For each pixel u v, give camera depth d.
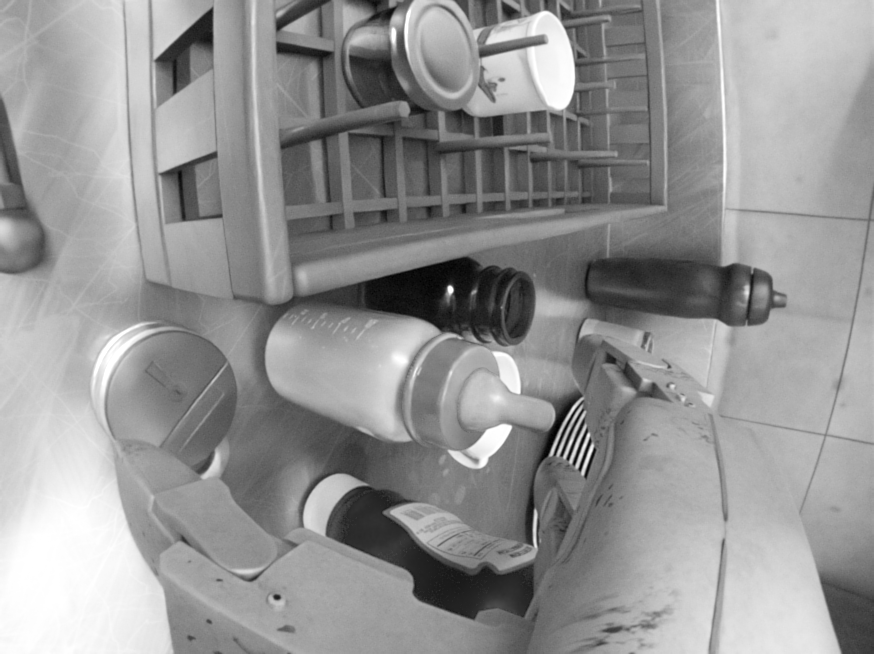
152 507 0.069
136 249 0.156
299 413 0.233
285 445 0.228
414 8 0.179
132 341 0.142
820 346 0.492
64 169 0.127
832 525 0.515
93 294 0.143
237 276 0.109
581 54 0.458
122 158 0.144
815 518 0.529
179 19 0.106
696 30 0.467
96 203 0.139
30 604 0.129
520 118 0.368
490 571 0.170
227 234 0.107
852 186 0.427
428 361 0.161
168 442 0.150
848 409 0.480
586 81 0.474
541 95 0.254
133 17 0.126
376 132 0.235
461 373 0.159
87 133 0.131
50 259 0.128
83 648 0.143
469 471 0.387
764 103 0.466
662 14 0.485
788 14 0.418
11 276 0.118
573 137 0.464
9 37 0.109
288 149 0.206
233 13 0.087
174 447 0.152
